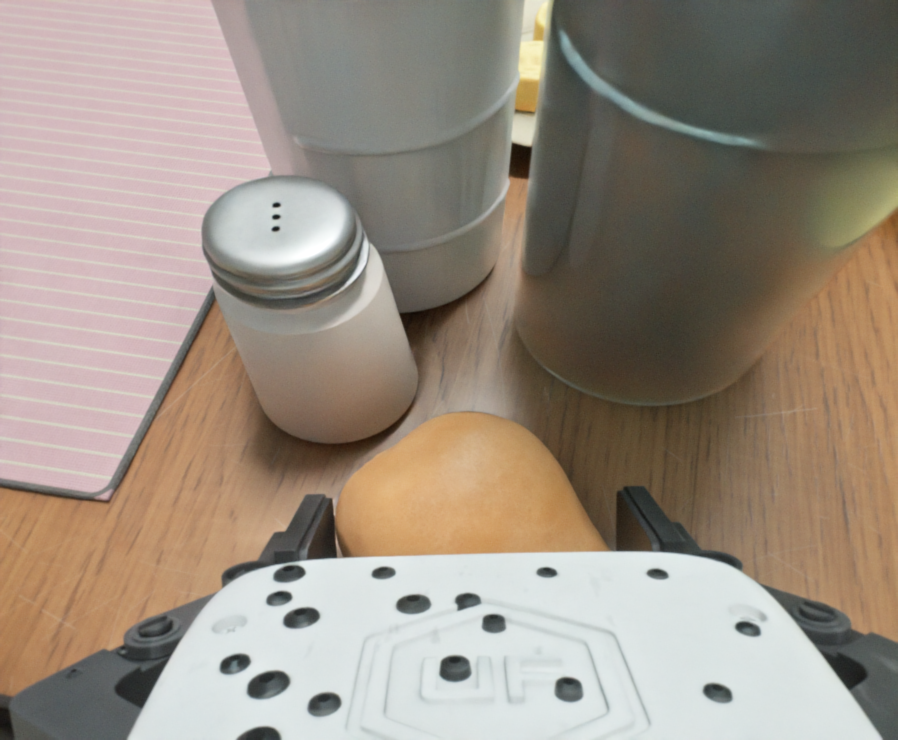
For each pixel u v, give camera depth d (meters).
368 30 0.167
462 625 0.117
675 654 0.108
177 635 0.149
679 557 0.138
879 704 0.125
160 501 0.250
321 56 0.174
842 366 0.275
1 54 0.380
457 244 0.255
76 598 0.233
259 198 0.181
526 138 0.322
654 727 0.092
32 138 0.345
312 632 0.116
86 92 0.363
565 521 0.191
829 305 0.291
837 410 0.265
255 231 0.175
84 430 0.262
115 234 0.312
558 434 0.261
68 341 0.283
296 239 0.174
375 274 0.199
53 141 0.344
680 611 0.120
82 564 0.239
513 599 0.123
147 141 0.343
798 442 0.259
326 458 0.258
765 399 0.268
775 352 0.279
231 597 0.130
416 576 0.133
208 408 0.269
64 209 0.320
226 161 0.336
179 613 0.158
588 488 0.250
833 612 0.148
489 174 0.235
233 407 0.269
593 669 0.105
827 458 0.255
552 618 0.119
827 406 0.266
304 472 0.255
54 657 0.224
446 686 0.102
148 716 0.101
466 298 0.295
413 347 0.282
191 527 0.245
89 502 0.250
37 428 0.263
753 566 0.235
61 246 0.309
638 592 0.125
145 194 0.325
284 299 0.182
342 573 0.135
